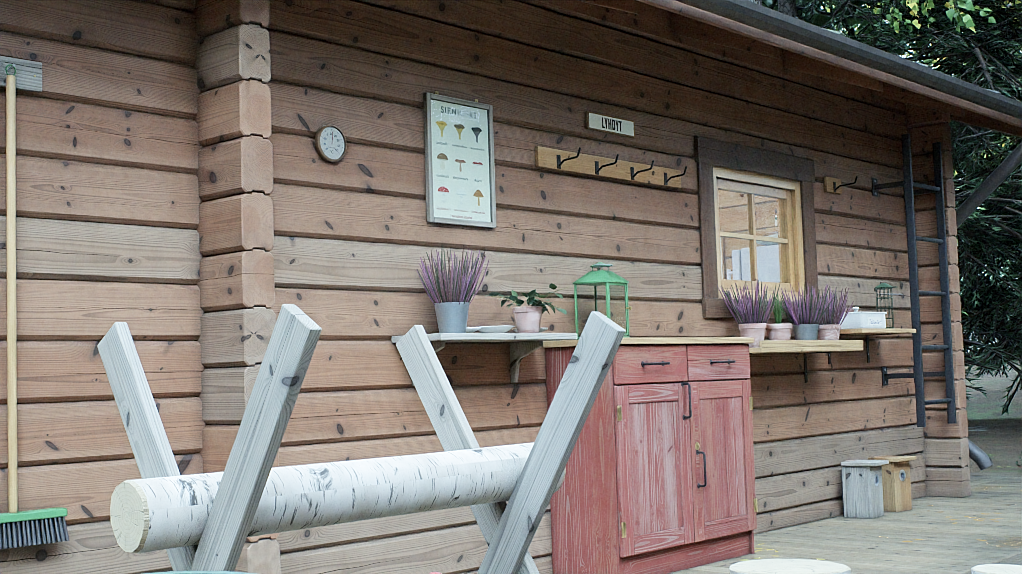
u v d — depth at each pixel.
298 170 3.998
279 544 3.582
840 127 6.726
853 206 6.772
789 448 6.105
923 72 5.835
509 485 2.268
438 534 4.339
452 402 2.428
